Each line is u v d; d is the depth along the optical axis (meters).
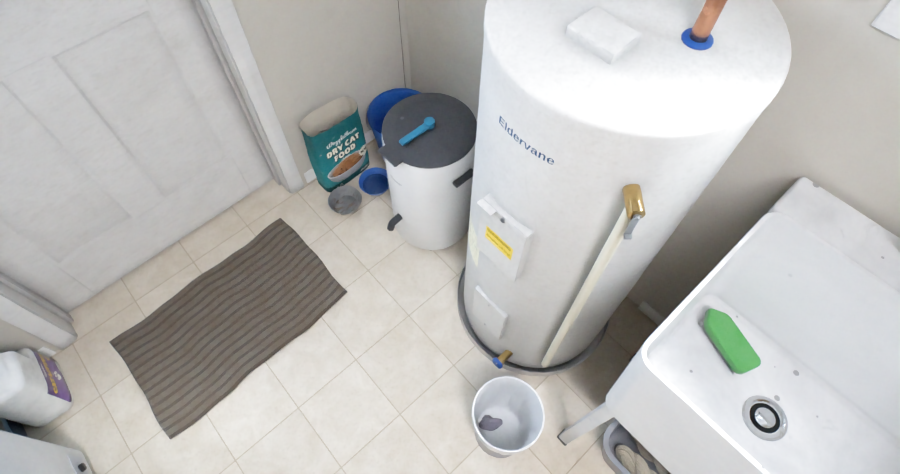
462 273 1.867
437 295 1.857
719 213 1.298
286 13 1.535
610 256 0.954
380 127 2.130
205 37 1.516
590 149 0.785
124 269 1.881
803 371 1.157
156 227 1.856
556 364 1.685
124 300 1.867
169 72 1.515
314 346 1.771
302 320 1.806
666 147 0.754
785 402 1.124
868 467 1.058
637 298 1.798
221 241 1.982
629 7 0.848
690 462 0.964
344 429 1.636
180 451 1.612
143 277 1.912
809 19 0.895
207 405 1.668
